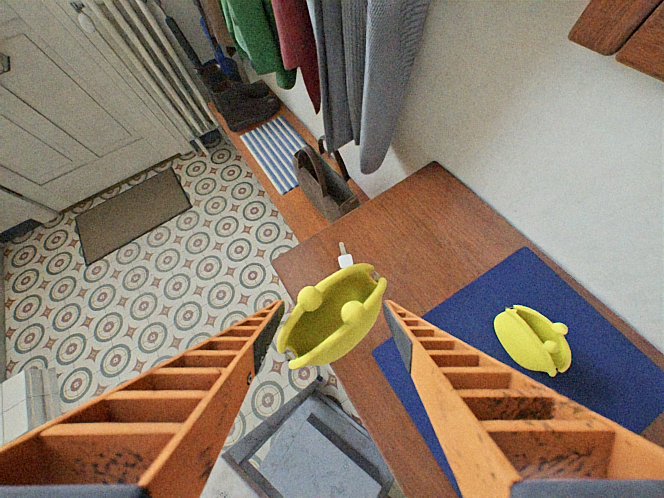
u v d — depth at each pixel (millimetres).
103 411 63
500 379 77
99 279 1380
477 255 414
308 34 580
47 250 1491
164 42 1164
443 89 415
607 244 332
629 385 320
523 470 56
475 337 358
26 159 1326
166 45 1176
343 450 733
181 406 64
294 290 413
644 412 308
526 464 56
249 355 91
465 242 426
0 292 1373
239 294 1280
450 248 423
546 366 290
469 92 379
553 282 382
